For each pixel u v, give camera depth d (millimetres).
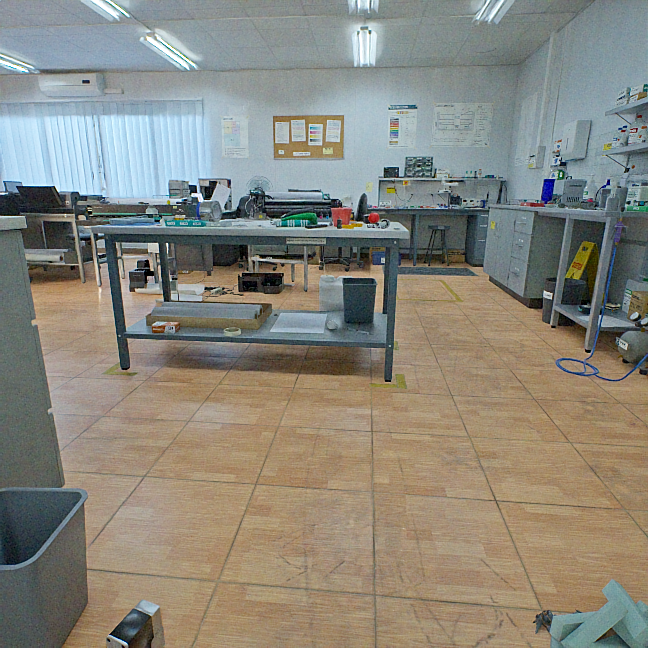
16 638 885
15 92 6951
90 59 6102
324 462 1646
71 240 6160
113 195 7161
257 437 1813
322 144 6706
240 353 2777
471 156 6560
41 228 5546
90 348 2847
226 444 1760
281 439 1800
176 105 6707
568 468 1621
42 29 5004
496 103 6338
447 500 1445
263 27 4896
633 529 1324
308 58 5986
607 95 3851
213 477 1554
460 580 1144
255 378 2399
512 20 4651
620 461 1666
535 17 4569
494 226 4865
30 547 1059
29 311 1173
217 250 6138
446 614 1050
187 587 1117
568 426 1919
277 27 4893
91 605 1066
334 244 2196
